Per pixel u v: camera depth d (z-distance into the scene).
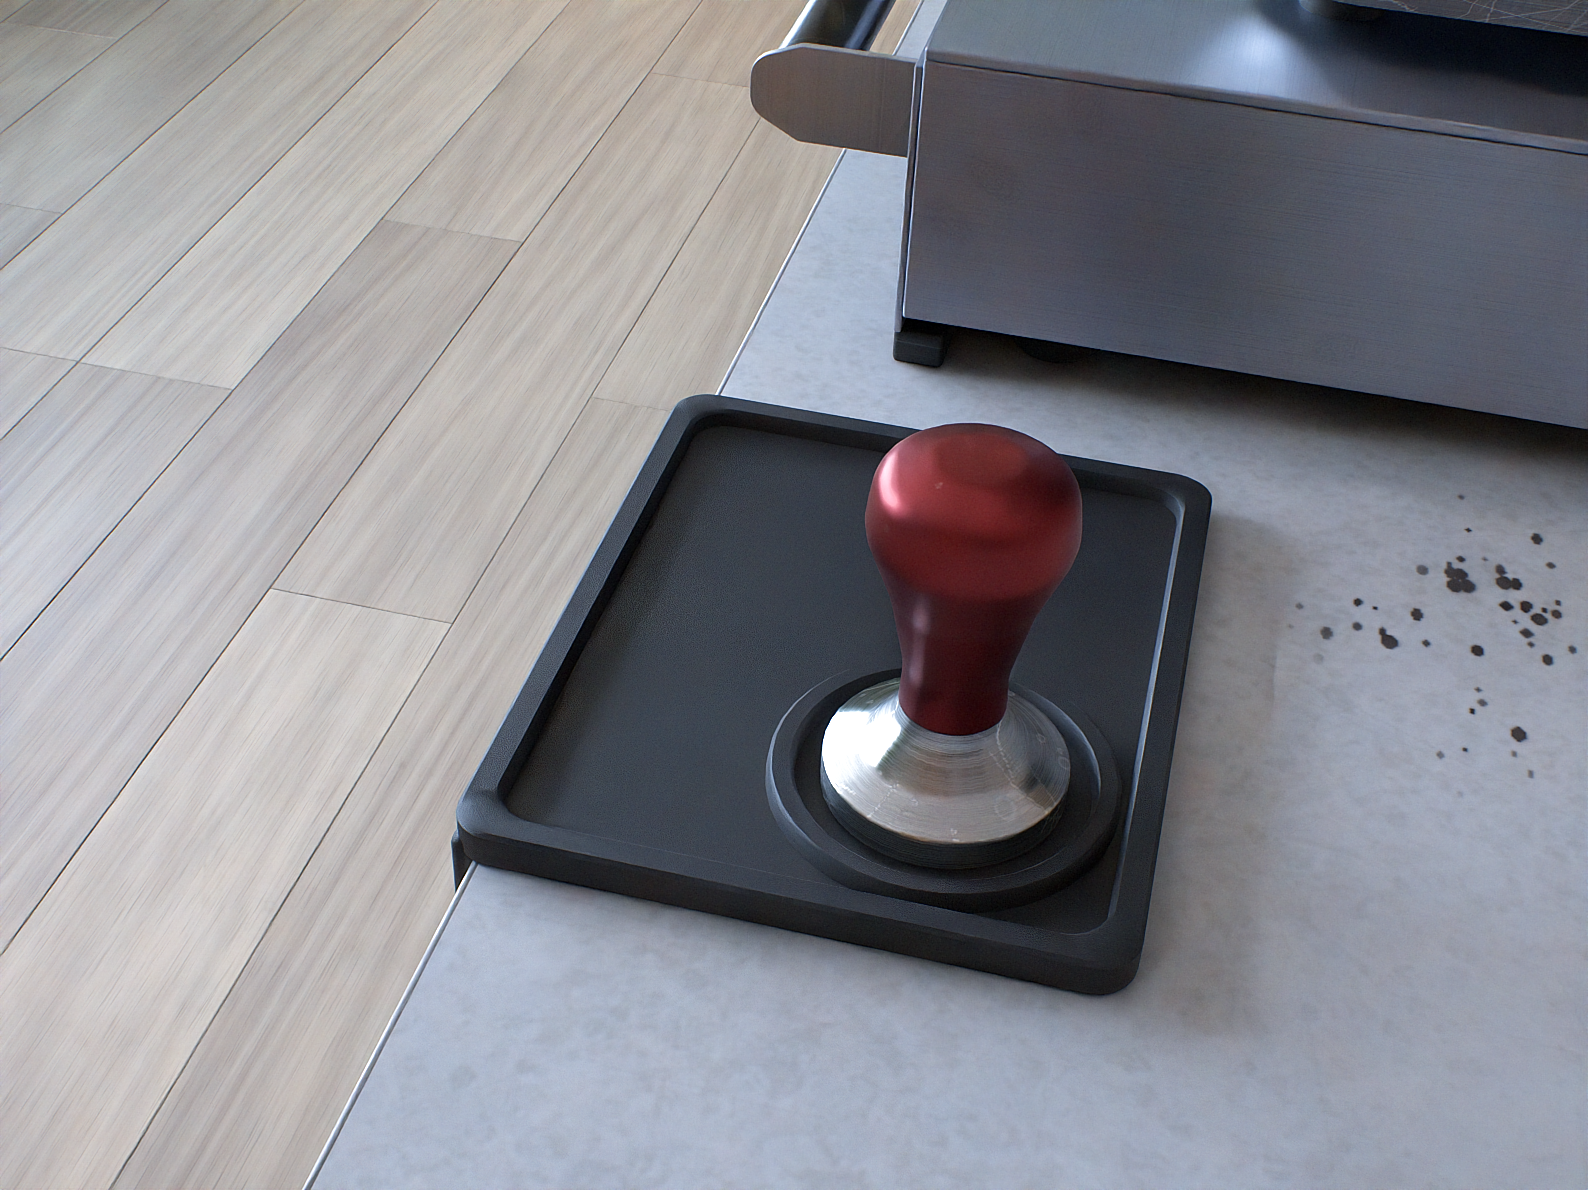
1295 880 0.478
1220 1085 0.430
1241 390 0.643
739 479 0.585
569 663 0.515
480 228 2.549
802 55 0.598
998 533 0.422
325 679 1.880
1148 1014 0.445
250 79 2.852
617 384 2.285
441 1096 0.420
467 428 2.206
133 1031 1.557
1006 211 0.603
